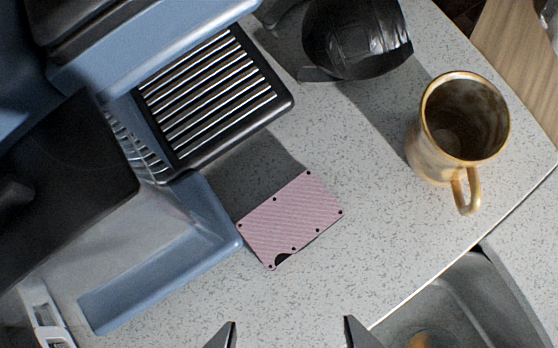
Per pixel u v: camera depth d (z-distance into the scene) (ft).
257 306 1.427
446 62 1.587
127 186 0.684
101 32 0.672
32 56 0.642
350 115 1.558
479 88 1.280
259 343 1.398
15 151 0.714
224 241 1.383
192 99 1.493
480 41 2.253
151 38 0.767
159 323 1.429
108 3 0.633
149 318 1.434
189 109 1.484
